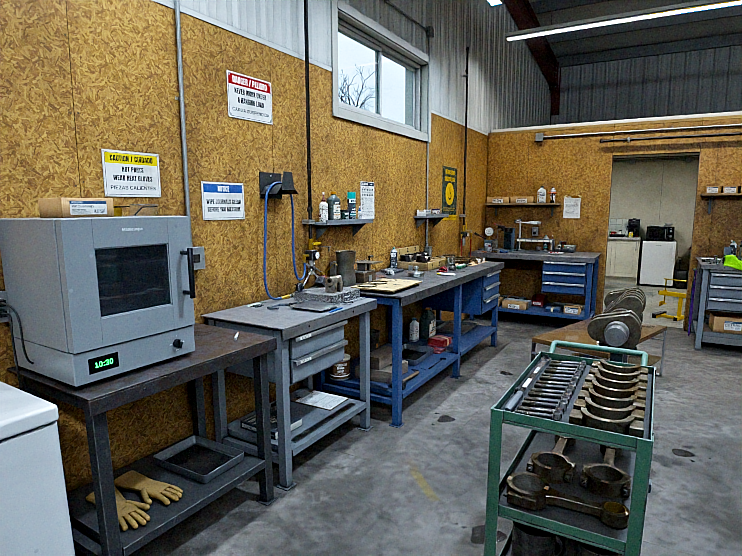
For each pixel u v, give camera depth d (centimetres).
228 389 286.3
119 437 227.9
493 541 155.0
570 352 489.1
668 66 882.3
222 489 211.8
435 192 522.0
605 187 592.7
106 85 209.1
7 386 164.7
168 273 187.5
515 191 649.9
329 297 289.8
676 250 916.8
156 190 234.6
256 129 289.0
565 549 172.8
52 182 193.5
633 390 158.4
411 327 450.0
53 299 159.5
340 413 297.0
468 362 459.6
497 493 152.0
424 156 491.5
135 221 173.1
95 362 165.2
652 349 496.8
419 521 225.1
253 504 238.6
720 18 735.8
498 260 675.2
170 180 241.2
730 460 274.8
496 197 645.6
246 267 291.3
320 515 229.8
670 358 466.3
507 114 735.7
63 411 204.3
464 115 578.1
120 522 182.2
